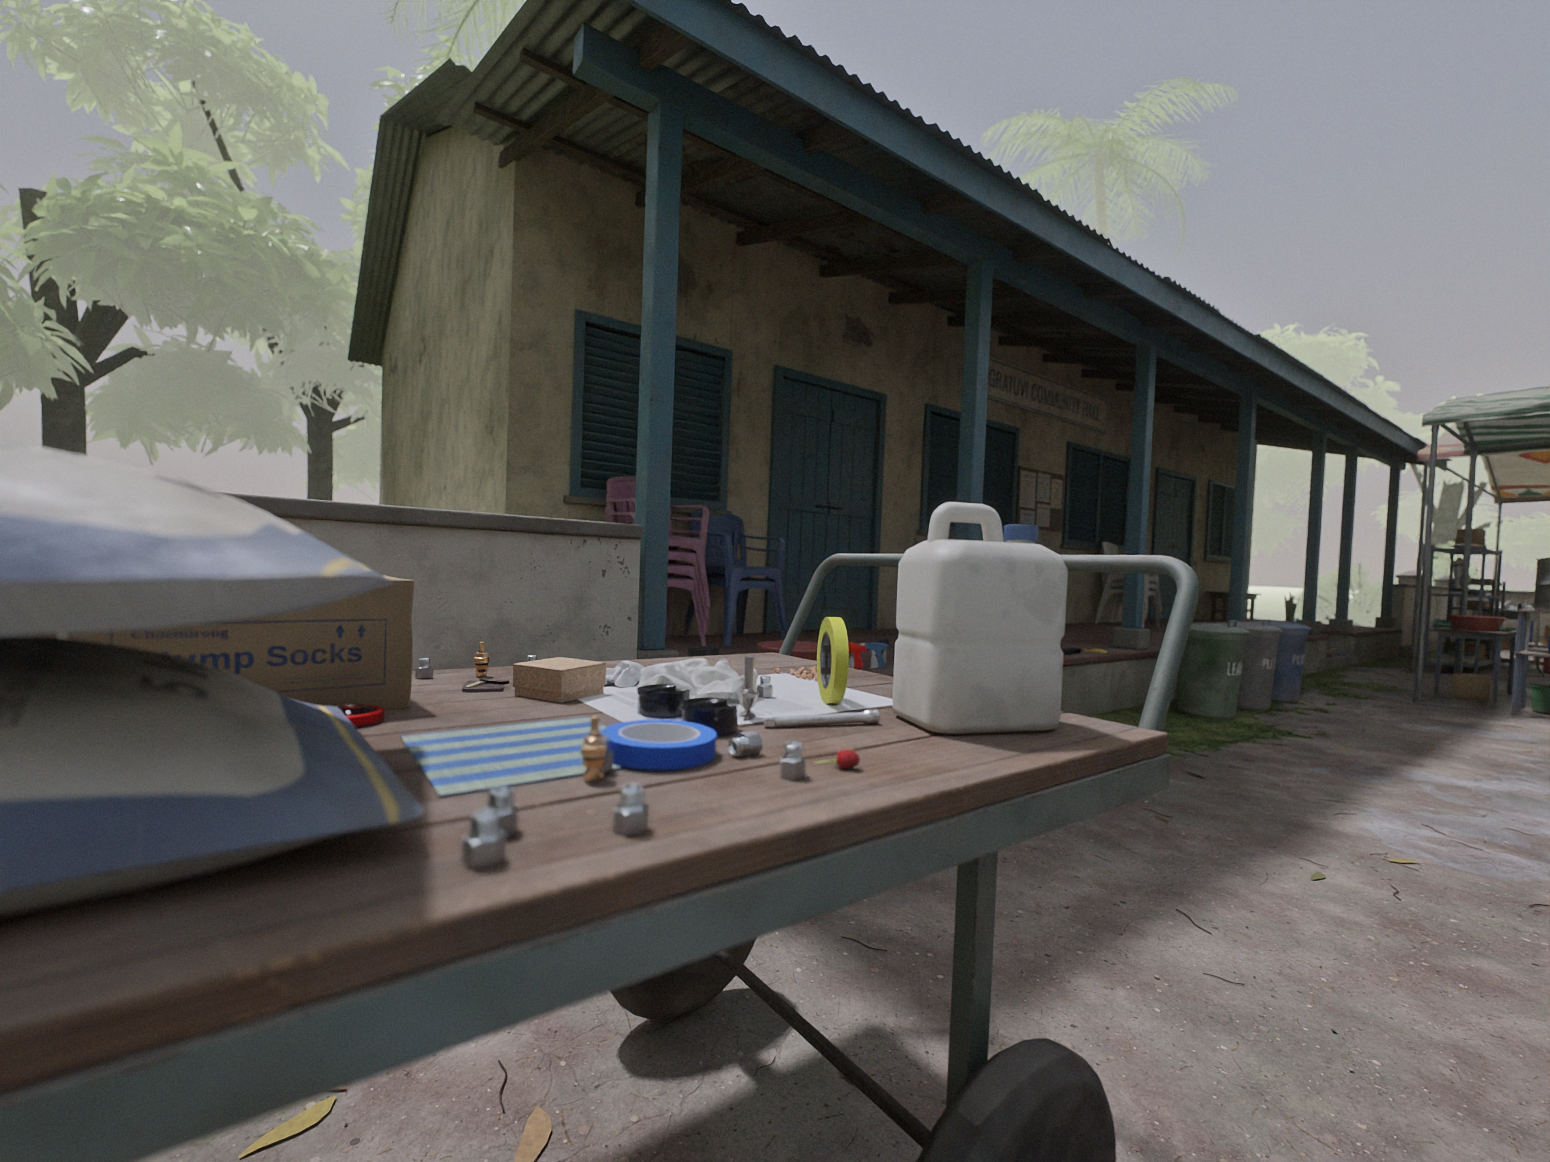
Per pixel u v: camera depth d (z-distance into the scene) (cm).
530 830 47.4
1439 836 258.3
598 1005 140.7
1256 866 223.8
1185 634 91.5
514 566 229.6
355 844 44.0
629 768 62.6
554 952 39.0
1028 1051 78.2
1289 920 188.2
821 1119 113.7
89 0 1168.1
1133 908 191.7
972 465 391.6
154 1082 28.7
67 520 32.8
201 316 970.2
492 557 225.2
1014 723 81.7
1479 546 798.0
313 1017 32.1
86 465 38.8
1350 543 846.2
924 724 81.2
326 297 1120.9
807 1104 116.7
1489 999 154.9
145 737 38.6
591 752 57.6
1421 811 287.1
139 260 911.6
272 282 1064.1
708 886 45.9
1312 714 502.1
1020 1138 70.6
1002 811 64.9
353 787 43.3
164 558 33.2
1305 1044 137.1
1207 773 332.8
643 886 42.4
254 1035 30.7
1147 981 156.8
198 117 1460.5
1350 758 373.9
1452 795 311.9
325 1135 106.8
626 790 48.3
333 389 1372.0
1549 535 2039.5
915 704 83.2
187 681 49.7
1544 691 541.1
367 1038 33.5
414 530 211.0
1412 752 393.5
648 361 269.4
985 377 394.4
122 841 34.5
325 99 1481.9
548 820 49.3
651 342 267.7
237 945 32.3
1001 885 202.9
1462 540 840.0
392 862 41.6
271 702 53.8
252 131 1462.4
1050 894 198.3
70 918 34.0
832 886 51.9
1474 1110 121.3
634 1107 114.6
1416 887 212.6
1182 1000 150.1
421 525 212.6
